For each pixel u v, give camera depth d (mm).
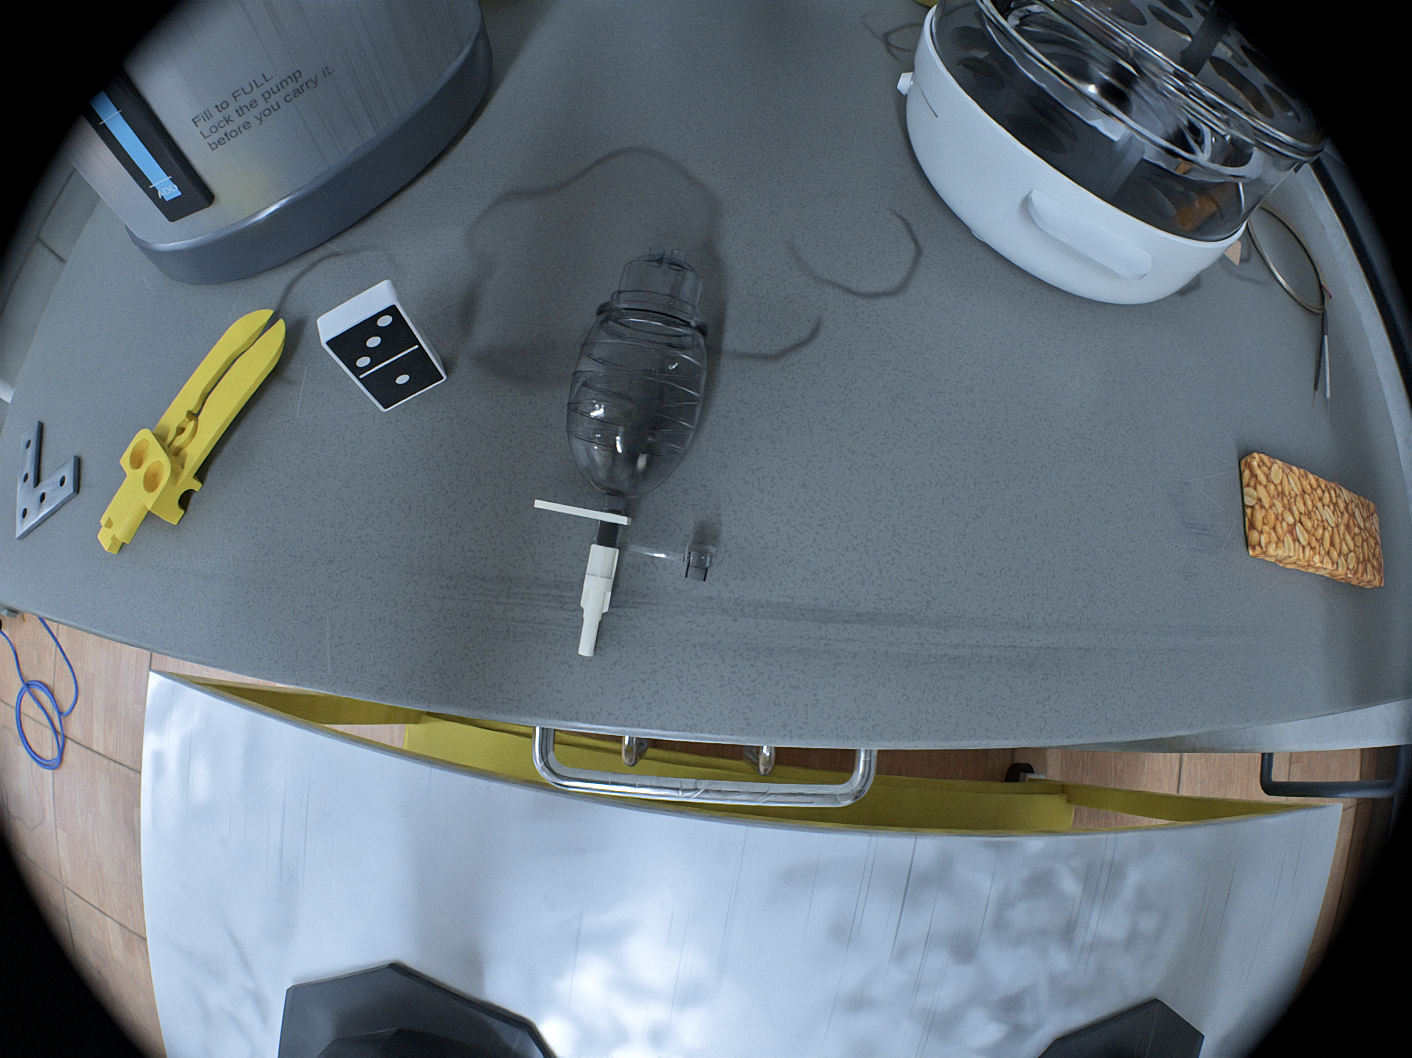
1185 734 194
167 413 201
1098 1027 284
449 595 201
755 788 280
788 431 214
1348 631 201
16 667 979
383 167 214
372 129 197
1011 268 233
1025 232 194
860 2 278
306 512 206
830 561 205
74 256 241
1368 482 219
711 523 207
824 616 201
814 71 258
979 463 213
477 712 193
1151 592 204
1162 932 304
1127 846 320
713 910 315
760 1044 296
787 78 256
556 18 269
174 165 147
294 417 214
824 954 309
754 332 222
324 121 177
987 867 320
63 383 220
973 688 196
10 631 998
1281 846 313
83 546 201
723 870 321
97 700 980
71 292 234
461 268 228
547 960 306
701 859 322
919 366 221
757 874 320
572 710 194
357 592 200
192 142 146
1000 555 206
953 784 803
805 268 229
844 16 273
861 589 203
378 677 194
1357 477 219
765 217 234
